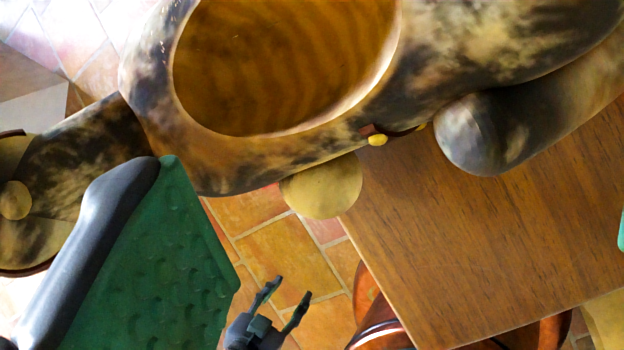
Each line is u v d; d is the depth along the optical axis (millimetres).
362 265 1169
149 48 120
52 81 1563
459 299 281
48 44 1595
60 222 125
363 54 115
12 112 1417
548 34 78
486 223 260
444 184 262
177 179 65
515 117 91
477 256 268
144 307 55
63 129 125
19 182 117
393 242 286
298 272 1474
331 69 122
